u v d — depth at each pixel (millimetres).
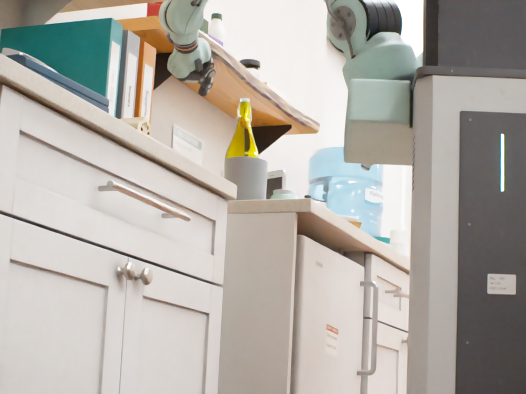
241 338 2324
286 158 3927
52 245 1615
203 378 2110
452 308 1764
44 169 1613
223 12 3433
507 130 1817
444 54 1867
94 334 1733
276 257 2333
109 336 1765
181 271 2022
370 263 2807
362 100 1937
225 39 3203
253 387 2292
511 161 1807
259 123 3521
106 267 1763
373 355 2685
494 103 1830
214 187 2138
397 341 3025
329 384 2490
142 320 1886
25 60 1757
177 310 2015
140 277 1847
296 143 4031
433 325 1760
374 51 2084
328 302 2498
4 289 1497
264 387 2283
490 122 1821
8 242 1510
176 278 2000
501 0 1883
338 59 4828
